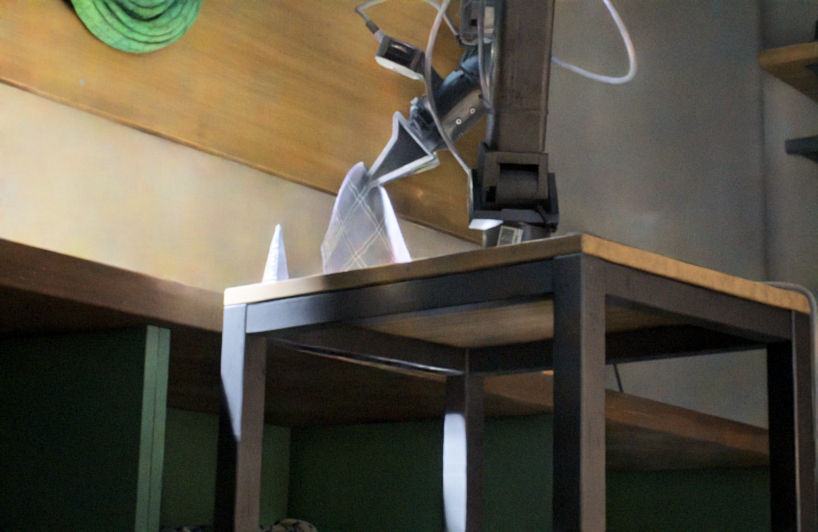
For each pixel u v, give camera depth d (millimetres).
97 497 1700
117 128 2375
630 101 3593
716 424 2622
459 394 1895
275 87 2631
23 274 1549
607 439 2597
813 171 4035
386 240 1909
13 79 2207
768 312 1619
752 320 1597
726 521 2953
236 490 1637
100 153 2344
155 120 2410
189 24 2379
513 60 1685
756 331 1601
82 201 2306
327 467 2492
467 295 1499
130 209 2377
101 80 2334
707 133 3871
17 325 1733
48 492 1737
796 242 4021
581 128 3414
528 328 1780
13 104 2228
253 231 2580
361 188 1919
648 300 1485
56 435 1747
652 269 1493
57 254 1585
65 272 1590
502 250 1481
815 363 1600
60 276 1584
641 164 3600
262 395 1677
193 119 2473
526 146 1701
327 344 1751
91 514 1700
